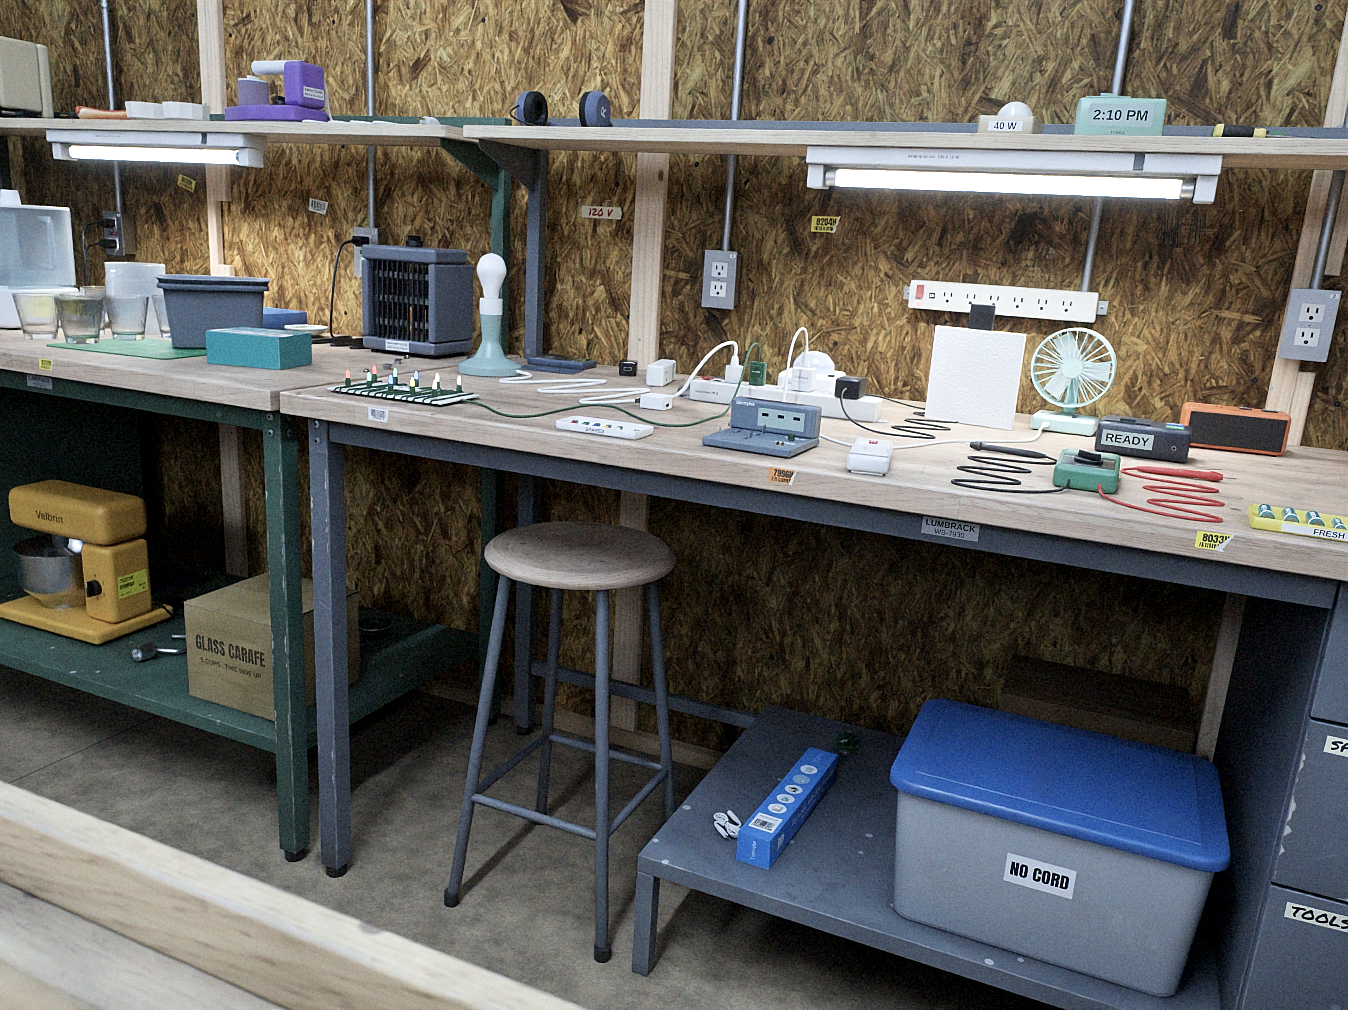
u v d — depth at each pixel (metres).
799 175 2.023
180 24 2.579
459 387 1.677
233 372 1.819
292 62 2.164
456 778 2.261
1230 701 1.754
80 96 2.769
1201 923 1.557
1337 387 1.728
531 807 2.166
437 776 2.265
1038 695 1.751
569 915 1.831
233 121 2.183
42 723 2.390
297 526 1.791
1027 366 1.922
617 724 2.447
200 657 2.051
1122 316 1.839
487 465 1.566
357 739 2.405
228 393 1.695
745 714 2.224
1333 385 1.729
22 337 2.110
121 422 2.759
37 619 2.347
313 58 2.436
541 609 2.492
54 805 0.483
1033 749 1.565
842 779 1.916
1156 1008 1.373
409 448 1.621
